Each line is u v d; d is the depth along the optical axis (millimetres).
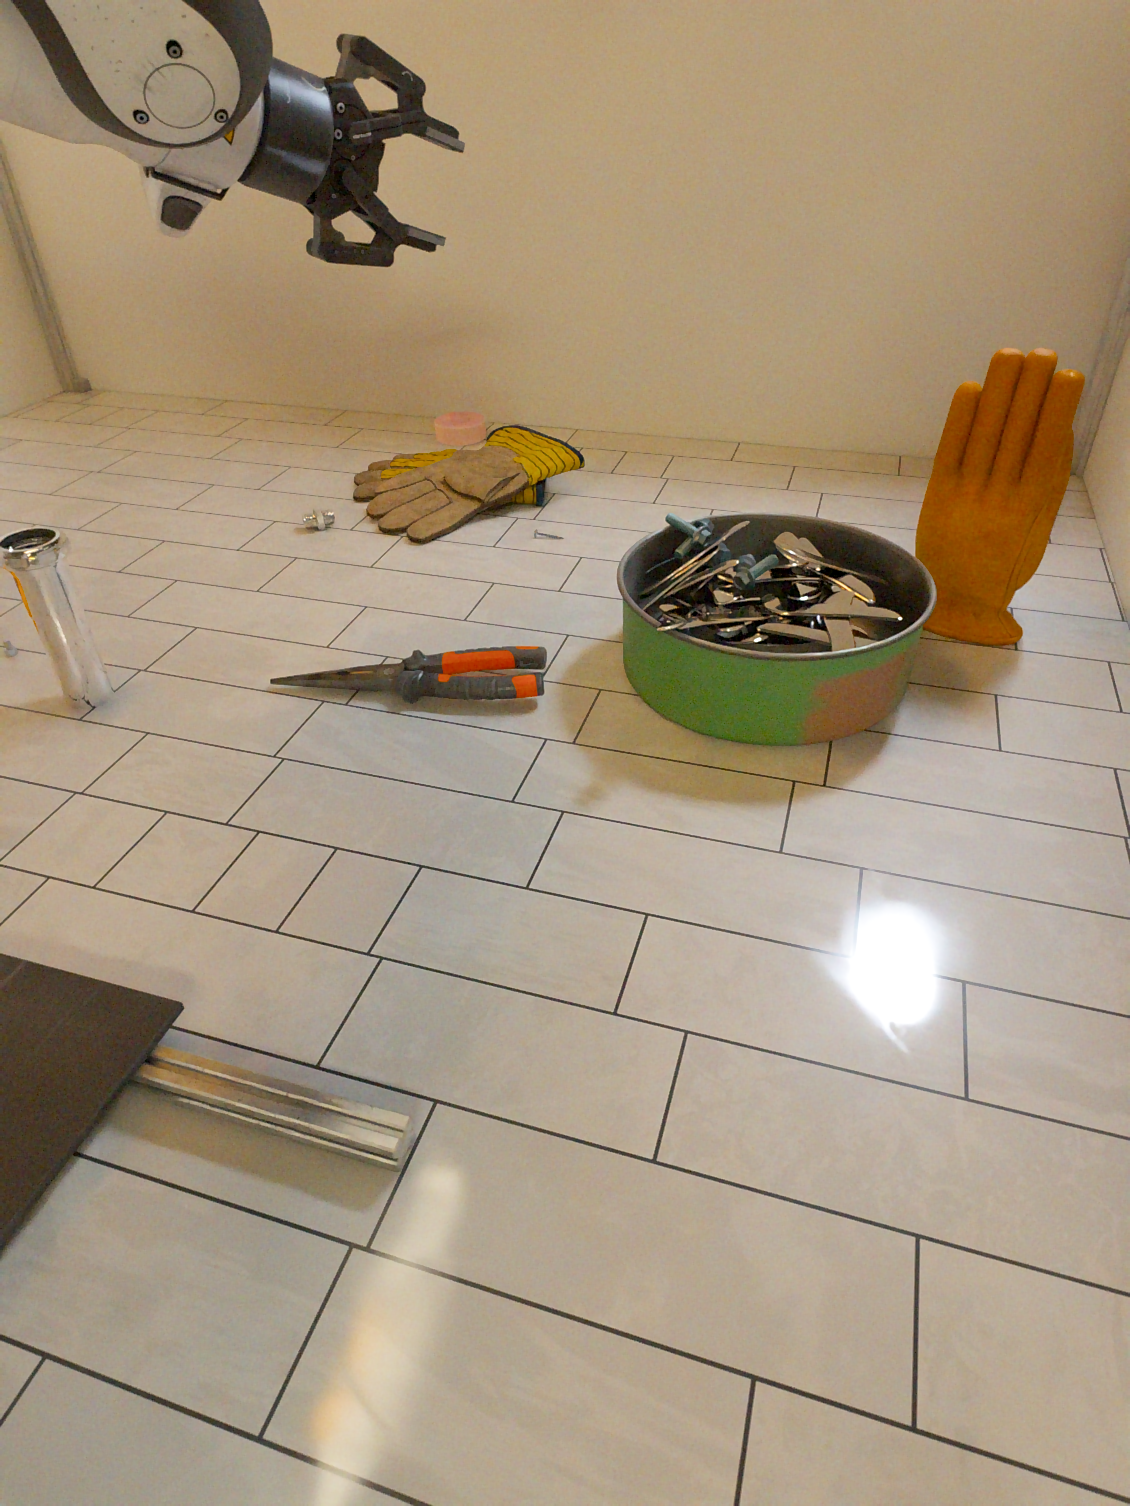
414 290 1271
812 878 614
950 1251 426
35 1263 431
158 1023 502
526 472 1077
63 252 1394
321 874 627
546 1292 416
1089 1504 352
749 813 666
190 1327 408
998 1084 492
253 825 668
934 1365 390
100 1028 501
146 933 589
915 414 1174
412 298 1278
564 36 1053
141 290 1392
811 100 1020
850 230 1080
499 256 1212
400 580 963
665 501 1109
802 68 1006
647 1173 458
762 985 546
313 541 1043
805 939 573
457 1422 378
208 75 435
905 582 796
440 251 1231
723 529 868
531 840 649
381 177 1199
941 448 784
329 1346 401
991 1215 438
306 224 1262
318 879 623
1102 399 1086
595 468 1198
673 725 752
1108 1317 403
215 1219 445
